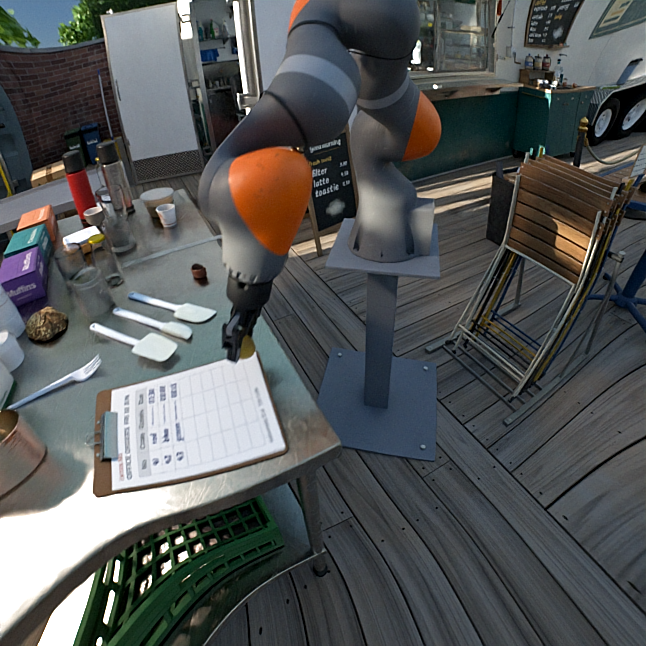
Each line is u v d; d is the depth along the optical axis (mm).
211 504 492
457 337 1796
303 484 644
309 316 2109
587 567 1047
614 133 4880
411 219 1075
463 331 1742
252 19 2316
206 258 1064
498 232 2564
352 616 948
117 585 838
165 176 4297
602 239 1220
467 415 1503
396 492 1255
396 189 1038
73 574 428
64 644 842
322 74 524
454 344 1845
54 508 477
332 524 1171
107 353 759
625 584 1045
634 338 1723
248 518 980
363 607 958
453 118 3611
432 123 907
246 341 669
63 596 435
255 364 705
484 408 1521
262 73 2511
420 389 1627
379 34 595
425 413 1521
